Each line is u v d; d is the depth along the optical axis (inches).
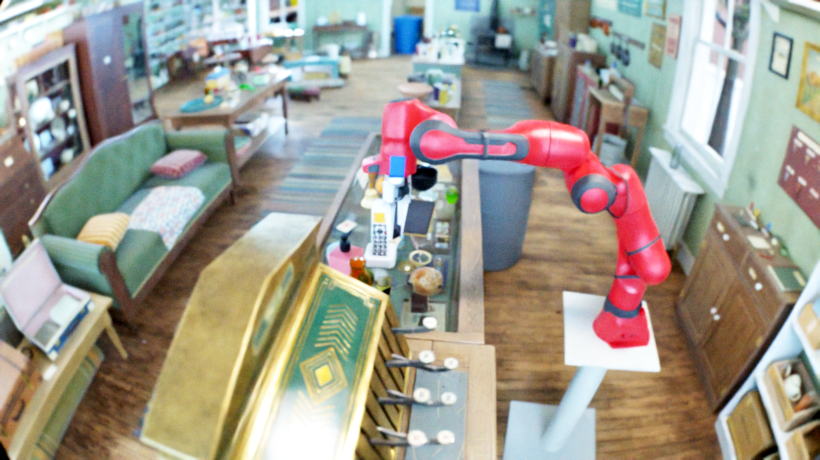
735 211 77.00
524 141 35.88
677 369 81.72
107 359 77.70
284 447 19.14
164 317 92.33
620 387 79.47
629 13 154.37
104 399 68.10
